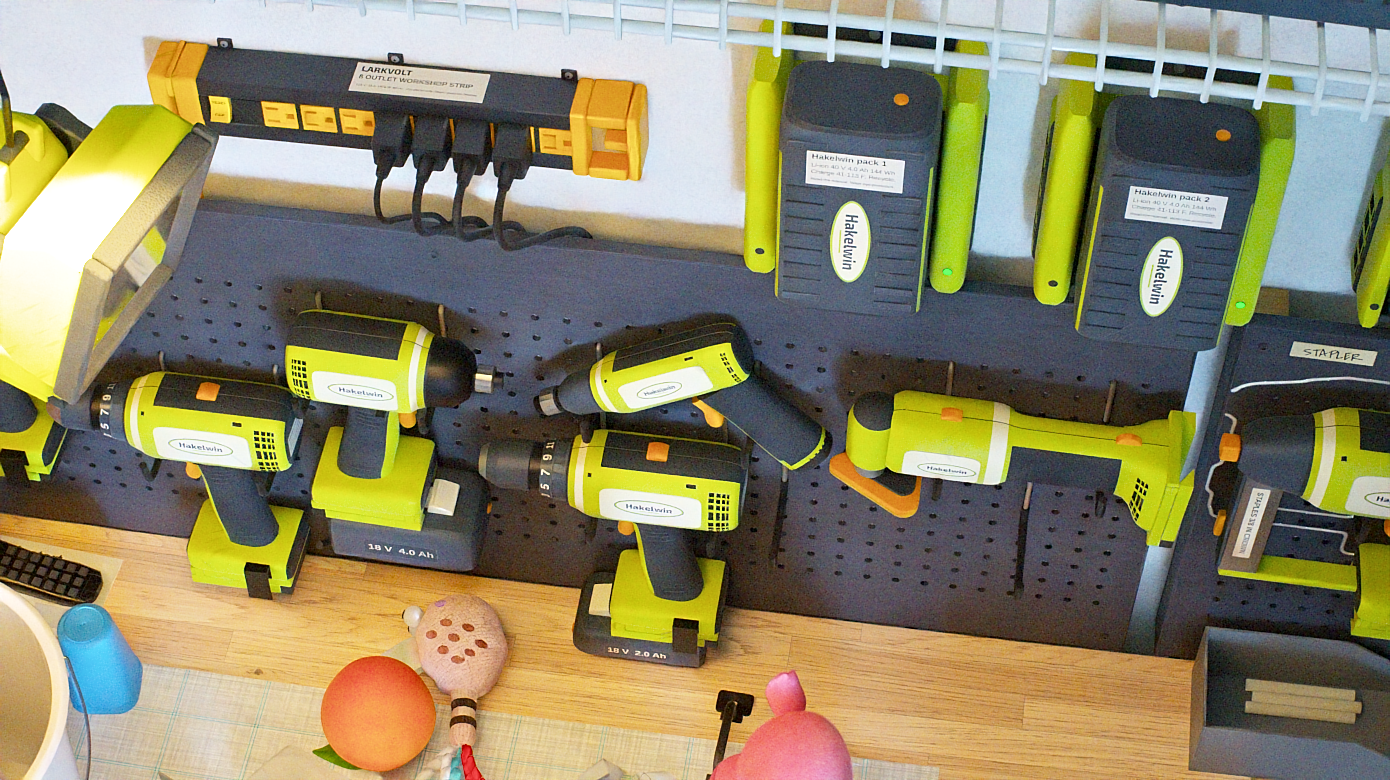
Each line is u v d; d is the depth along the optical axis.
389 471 1.973
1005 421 1.809
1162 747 2.061
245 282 1.893
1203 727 1.988
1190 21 1.593
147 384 1.966
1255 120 1.548
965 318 1.802
